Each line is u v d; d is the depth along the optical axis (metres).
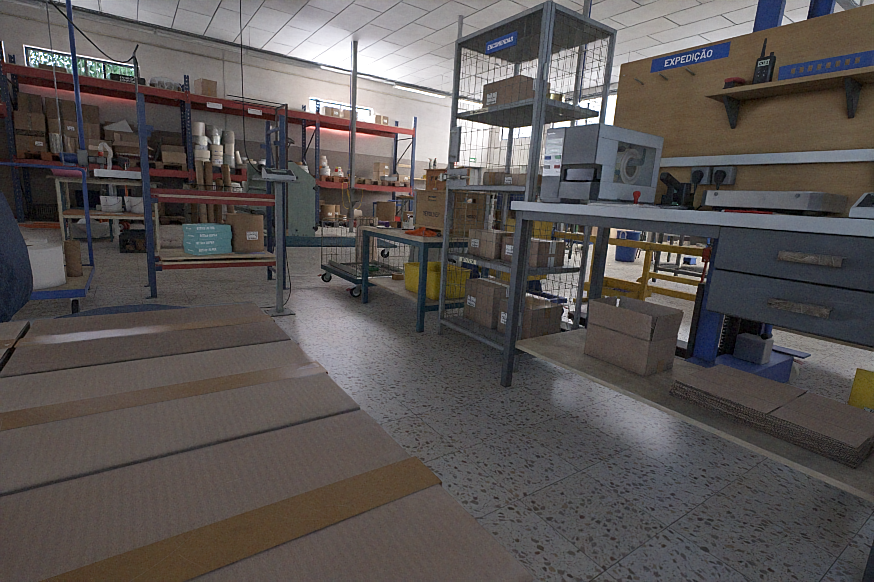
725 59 1.861
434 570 0.321
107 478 0.399
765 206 1.511
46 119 8.563
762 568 1.139
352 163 9.840
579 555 1.143
